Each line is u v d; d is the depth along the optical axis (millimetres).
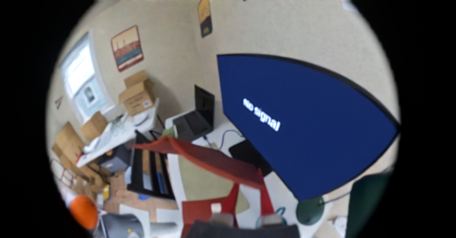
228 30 465
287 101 158
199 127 619
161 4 476
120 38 496
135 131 456
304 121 135
